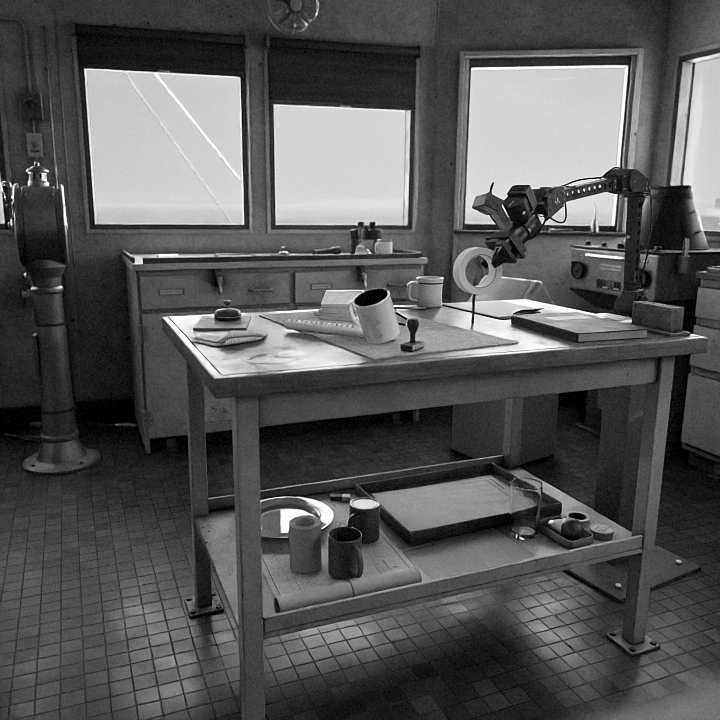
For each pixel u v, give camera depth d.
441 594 1.607
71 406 3.138
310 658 1.836
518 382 1.580
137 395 3.592
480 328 1.787
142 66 3.513
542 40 3.802
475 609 2.068
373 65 3.794
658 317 1.741
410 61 3.840
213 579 2.218
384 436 3.613
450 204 4.052
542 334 1.712
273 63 3.664
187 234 3.763
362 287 3.561
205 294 3.263
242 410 1.331
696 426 3.124
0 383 3.633
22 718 1.612
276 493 2.101
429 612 2.050
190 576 2.235
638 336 1.670
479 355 1.464
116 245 3.686
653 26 3.713
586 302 3.986
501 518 1.940
